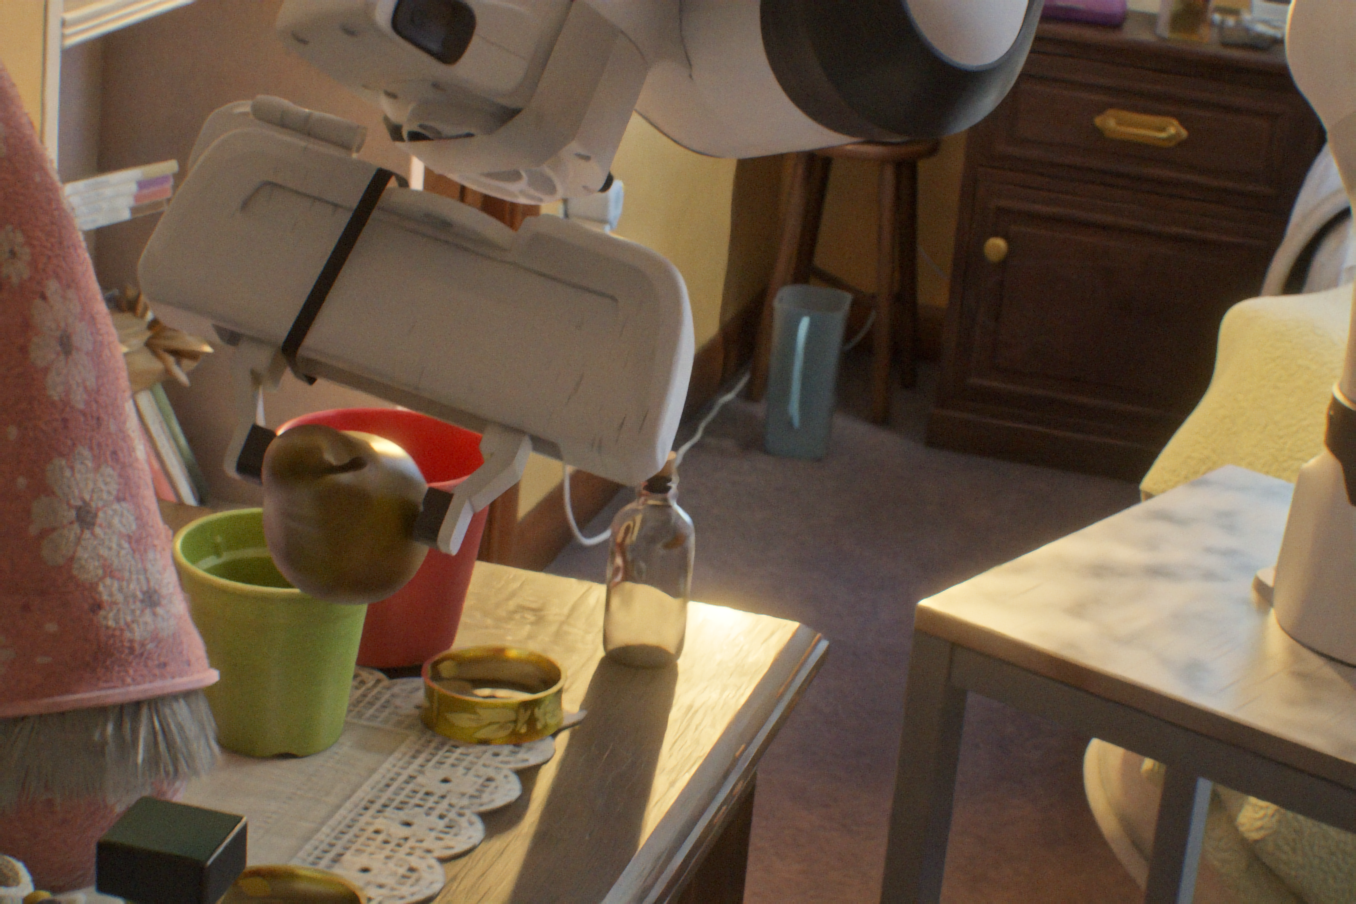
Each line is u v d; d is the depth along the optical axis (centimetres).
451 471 140.9
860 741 322.6
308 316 104.1
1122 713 160.2
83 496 109.5
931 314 455.8
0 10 154.2
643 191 381.5
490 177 109.1
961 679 166.6
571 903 116.7
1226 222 398.3
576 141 104.9
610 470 104.0
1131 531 181.5
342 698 127.2
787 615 355.2
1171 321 404.0
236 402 104.4
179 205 105.8
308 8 103.3
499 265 104.8
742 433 417.6
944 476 407.9
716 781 130.2
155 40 221.8
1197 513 185.7
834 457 411.3
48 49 160.4
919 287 456.1
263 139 106.4
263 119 108.2
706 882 141.6
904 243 434.9
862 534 383.5
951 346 414.5
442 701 129.6
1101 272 404.8
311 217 105.7
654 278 103.2
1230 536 182.2
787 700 140.5
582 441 102.6
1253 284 399.6
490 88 103.2
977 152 405.3
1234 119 393.5
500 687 135.2
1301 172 393.3
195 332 107.2
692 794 127.9
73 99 220.0
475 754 128.6
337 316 104.2
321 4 102.6
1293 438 242.5
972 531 388.2
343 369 106.8
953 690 168.0
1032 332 410.1
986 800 311.1
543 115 103.7
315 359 106.9
